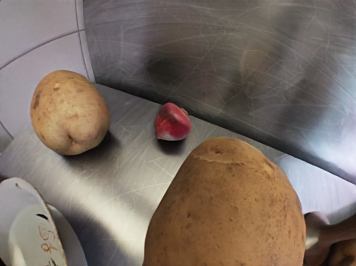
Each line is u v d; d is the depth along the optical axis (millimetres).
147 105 174
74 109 75
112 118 151
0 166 62
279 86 113
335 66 68
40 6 66
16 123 106
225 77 134
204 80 147
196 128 155
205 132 152
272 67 105
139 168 112
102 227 72
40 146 103
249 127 161
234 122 167
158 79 171
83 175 97
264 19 80
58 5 92
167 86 173
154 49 143
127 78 191
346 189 100
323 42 63
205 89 154
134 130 142
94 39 161
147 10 110
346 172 117
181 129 117
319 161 137
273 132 150
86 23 142
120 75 193
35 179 77
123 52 161
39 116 64
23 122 120
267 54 100
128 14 119
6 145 89
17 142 95
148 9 109
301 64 88
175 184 56
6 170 64
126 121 150
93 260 51
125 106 169
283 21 73
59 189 81
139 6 109
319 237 52
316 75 85
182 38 123
